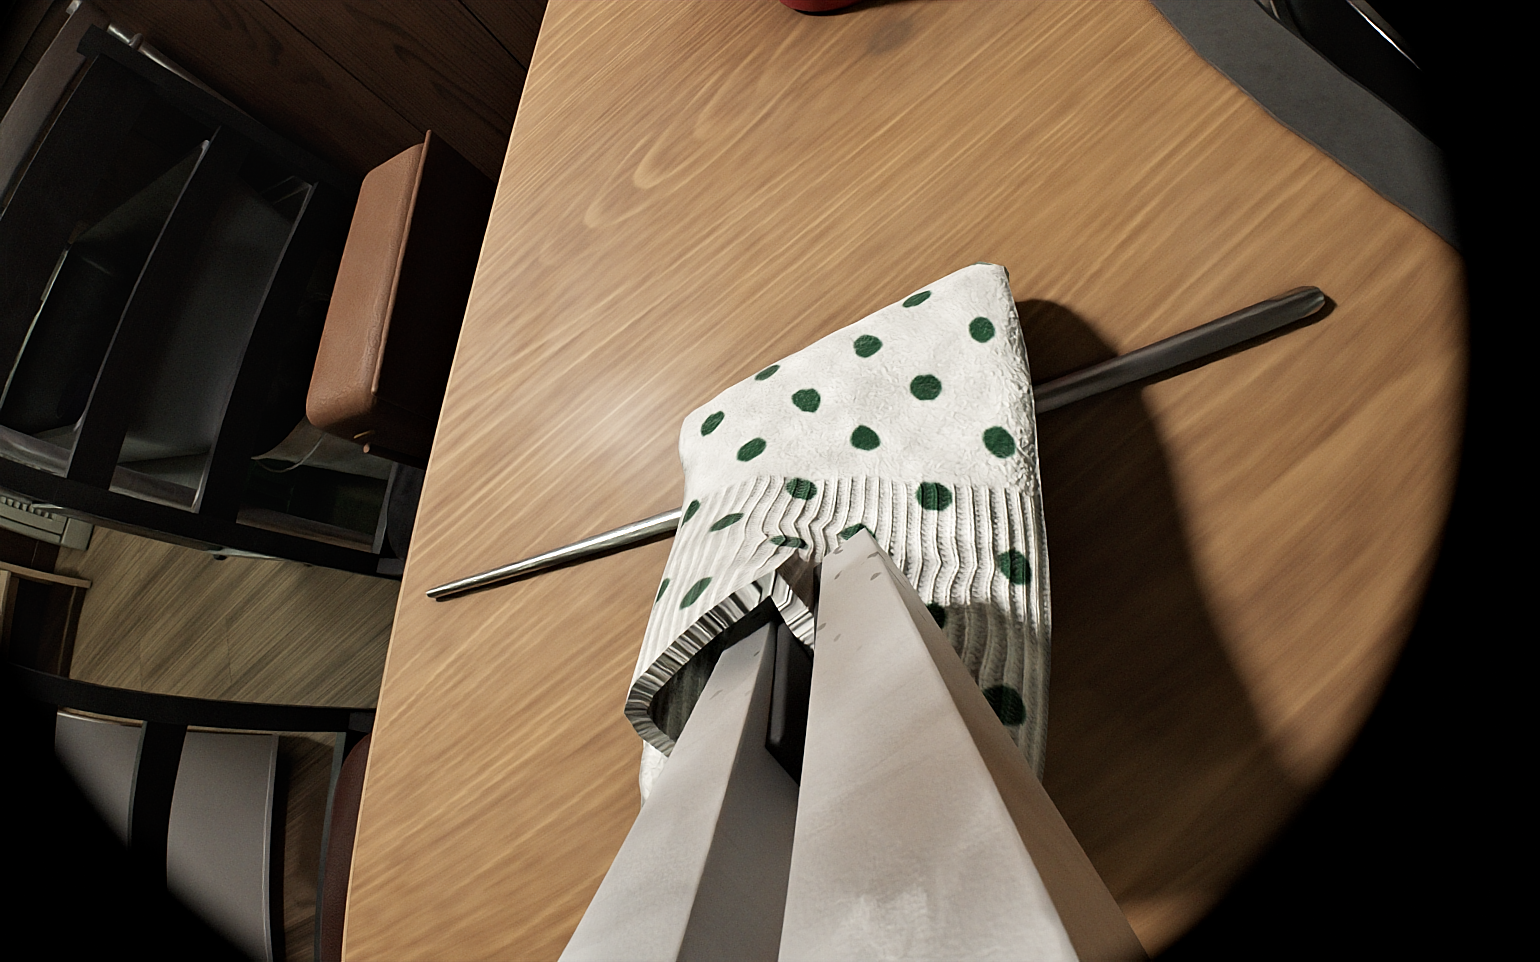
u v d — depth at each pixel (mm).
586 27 286
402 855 159
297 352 1048
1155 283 133
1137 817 97
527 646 169
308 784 1121
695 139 220
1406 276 108
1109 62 158
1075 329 137
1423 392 99
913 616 54
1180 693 102
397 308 456
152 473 789
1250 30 142
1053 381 133
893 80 190
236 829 1004
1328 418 107
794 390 132
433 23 693
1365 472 101
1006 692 75
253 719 531
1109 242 141
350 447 935
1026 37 174
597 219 227
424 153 525
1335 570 98
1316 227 120
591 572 169
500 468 199
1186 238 133
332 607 1281
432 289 491
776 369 140
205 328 728
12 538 2012
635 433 181
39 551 2092
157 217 889
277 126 851
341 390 441
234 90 790
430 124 839
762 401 135
